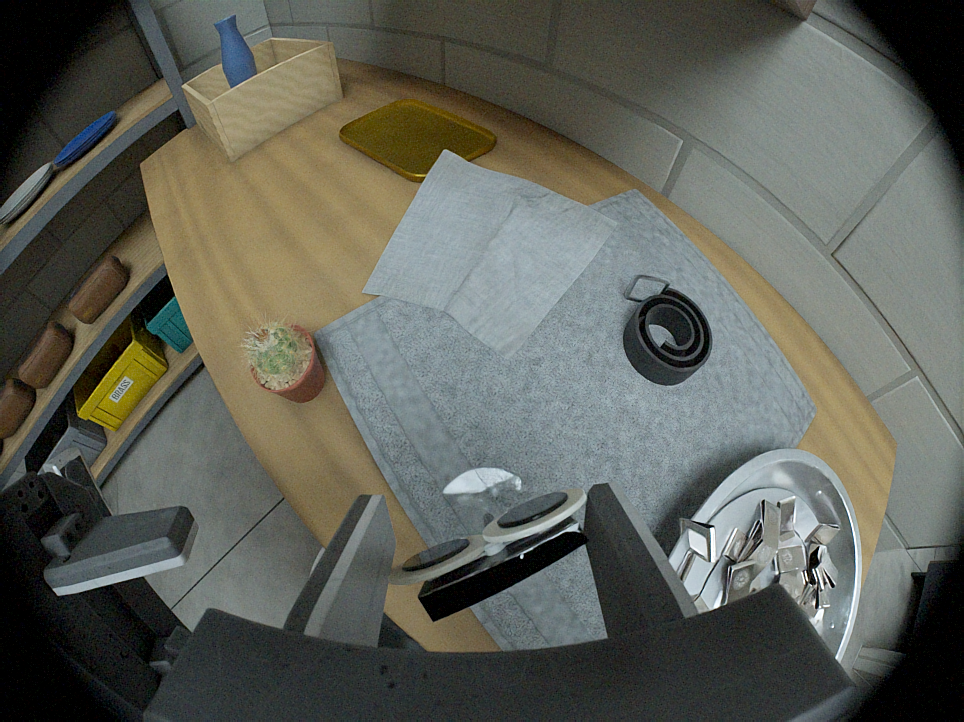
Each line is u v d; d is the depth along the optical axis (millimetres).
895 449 290
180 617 760
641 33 286
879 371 295
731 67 243
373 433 300
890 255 216
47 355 524
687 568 207
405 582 85
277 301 356
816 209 277
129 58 458
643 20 269
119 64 446
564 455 297
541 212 413
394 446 296
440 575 89
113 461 887
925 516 270
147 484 956
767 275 396
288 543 943
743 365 336
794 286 367
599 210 417
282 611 843
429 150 461
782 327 366
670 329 344
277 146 488
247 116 436
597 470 292
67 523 55
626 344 332
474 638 235
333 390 318
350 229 399
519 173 447
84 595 55
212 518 945
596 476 290
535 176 445
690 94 310
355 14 531
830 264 301
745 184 341
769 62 204
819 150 228
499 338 338
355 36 592
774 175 299
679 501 279
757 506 260
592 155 476
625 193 436
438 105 529
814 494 251
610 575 74
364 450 297
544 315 350
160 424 1062
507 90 500
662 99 343
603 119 430
